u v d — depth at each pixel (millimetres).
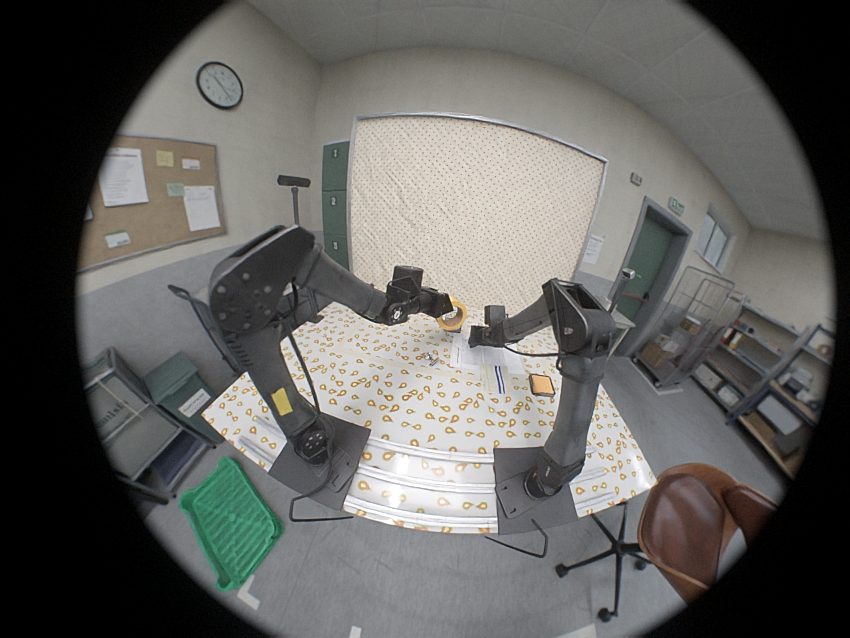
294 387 168
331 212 997
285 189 1021
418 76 791
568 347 204
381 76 772
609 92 636
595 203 667
